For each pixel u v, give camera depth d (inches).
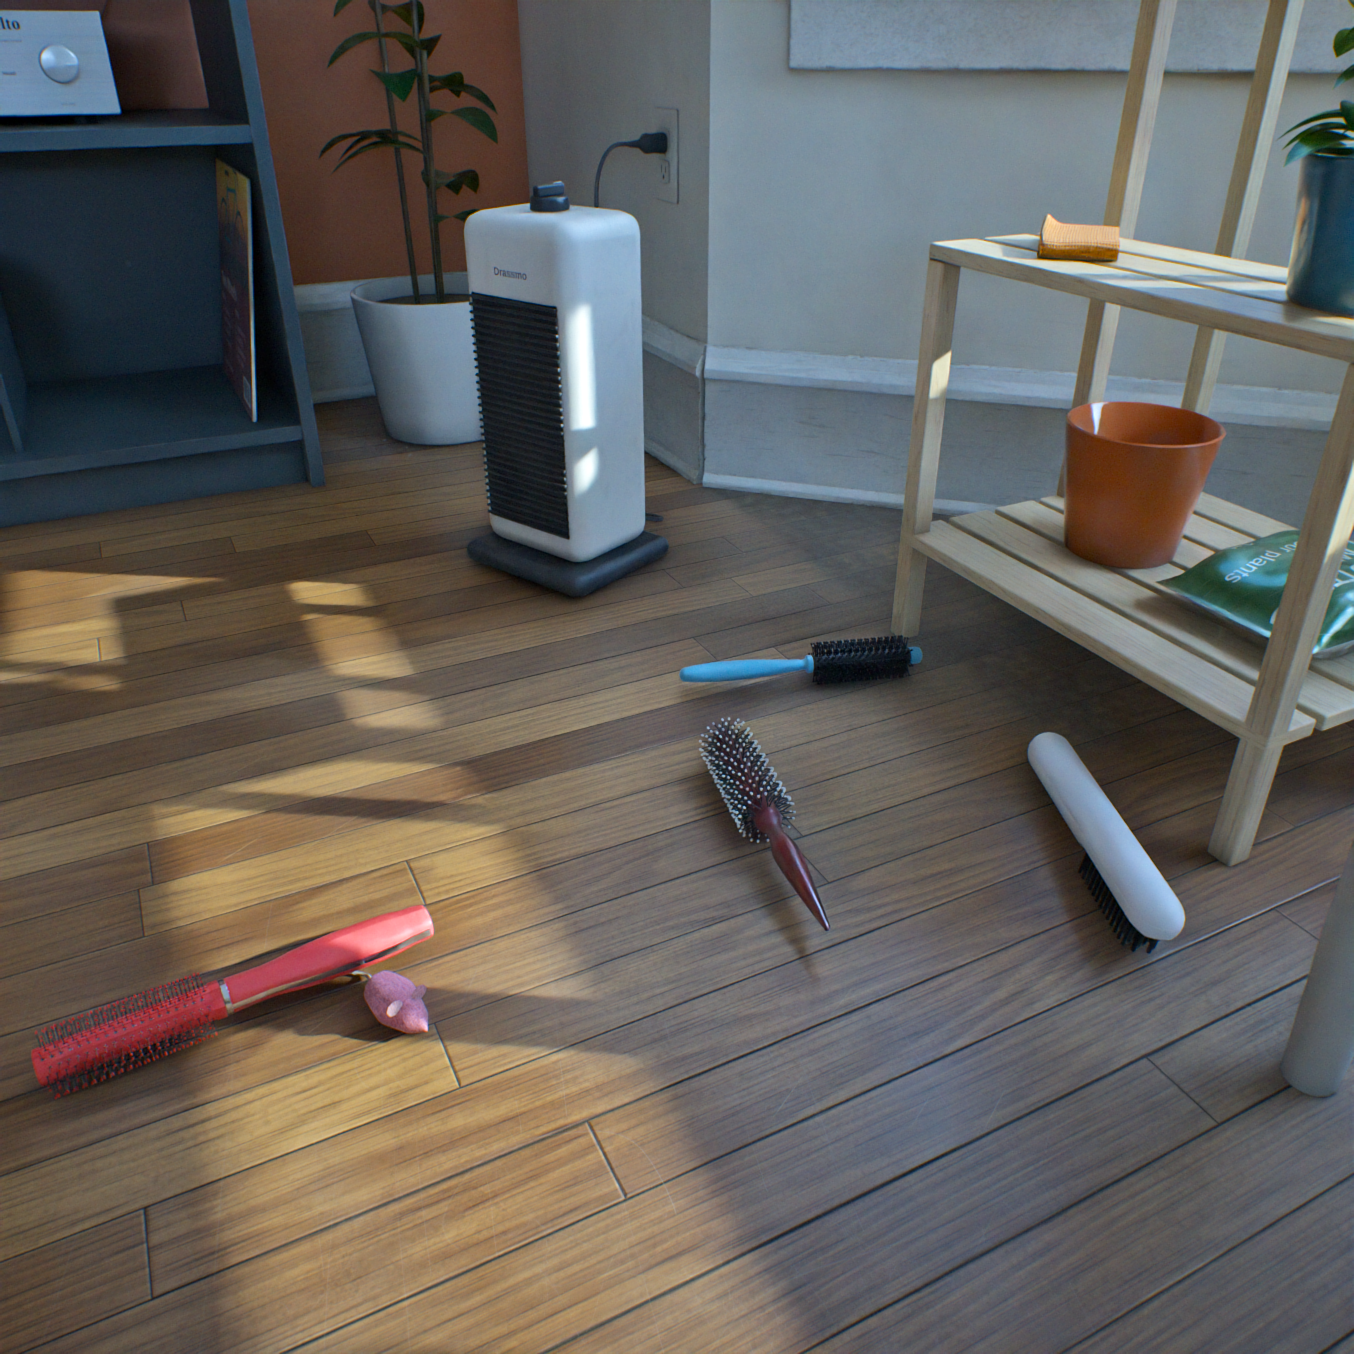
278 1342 21.48
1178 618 37.84
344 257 74.48
